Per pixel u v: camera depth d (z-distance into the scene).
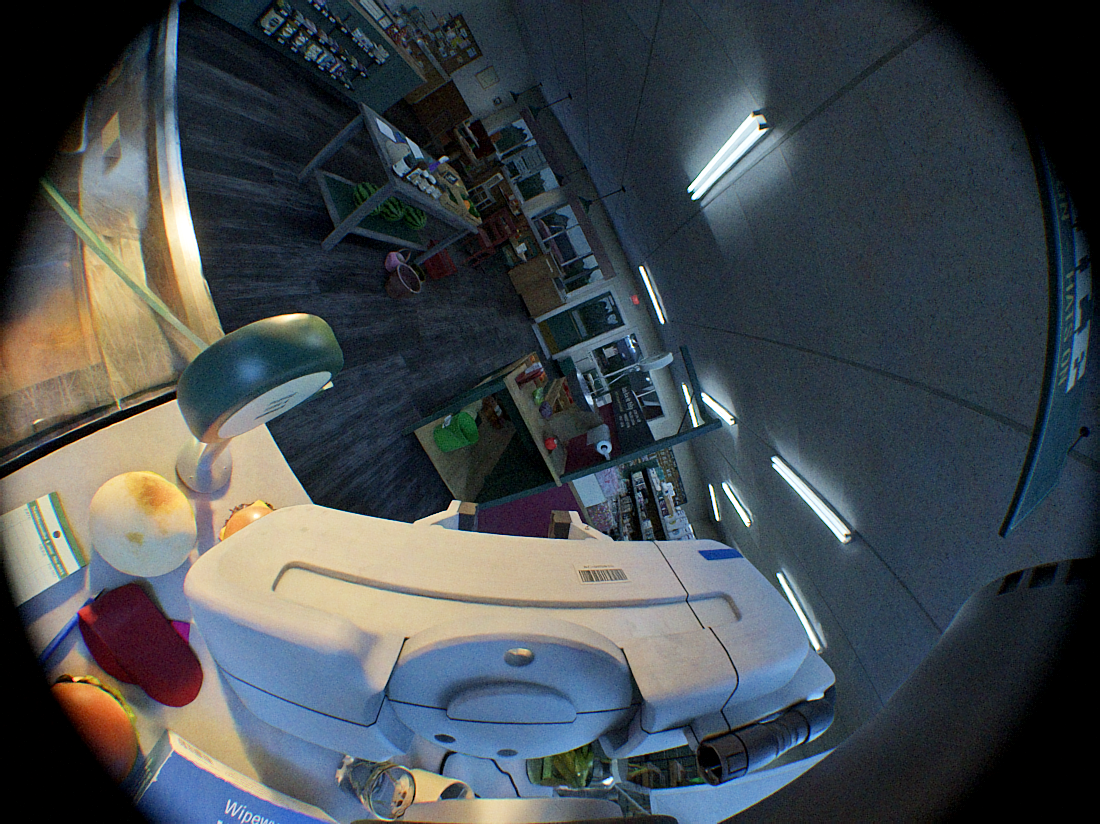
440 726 0.053
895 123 0.342
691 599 0.084
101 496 0.102
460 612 0.070
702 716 0.050
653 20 0.912
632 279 6.668
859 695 1.230
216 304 0.833
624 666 0.054
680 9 0.700
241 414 0.150
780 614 0.070
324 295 1.509
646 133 2.122
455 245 3.955
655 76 1.371
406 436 1.900
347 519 0.098
